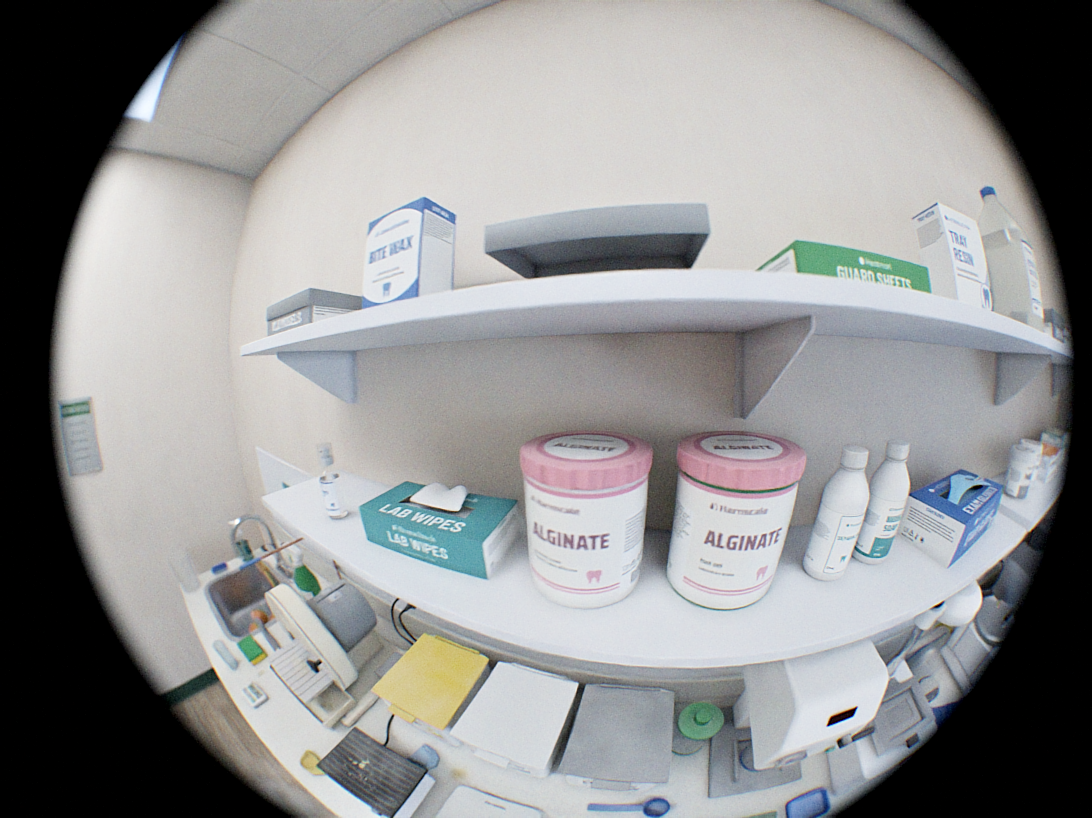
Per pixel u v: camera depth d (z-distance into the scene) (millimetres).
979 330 87
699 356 386
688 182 364
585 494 251
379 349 547
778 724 146
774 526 217
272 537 670
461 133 461
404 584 281
